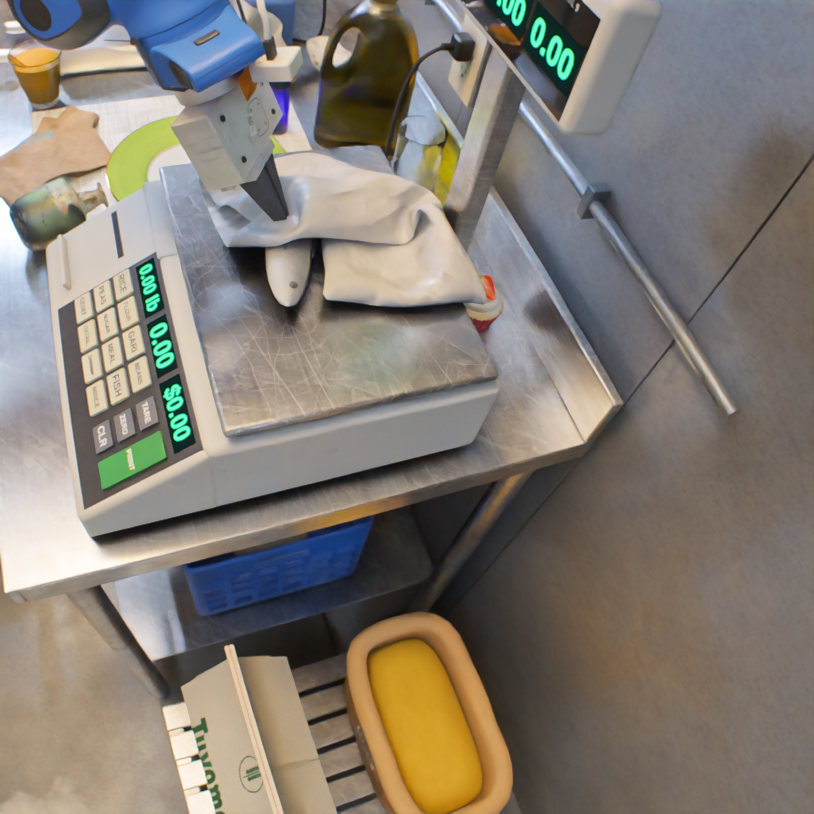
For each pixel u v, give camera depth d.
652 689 0.882
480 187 0.692
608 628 0.960
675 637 0.817
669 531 0.794
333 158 0.821
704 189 0.632
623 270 0.775
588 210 0.774
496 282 0.983
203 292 0.676
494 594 1.317
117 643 0.954
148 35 0.495
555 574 1.076
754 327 0.614
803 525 0.602
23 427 0.728
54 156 0.927
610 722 1.000
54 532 0.676
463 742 1.134
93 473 0.642
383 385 0.658
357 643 1.127
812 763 0.627
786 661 0.647
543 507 1.070
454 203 0.726
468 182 0.688
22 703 1.339
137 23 0.491
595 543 0.951
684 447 0.742
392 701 1.146
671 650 0.829
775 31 0.507
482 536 1.140
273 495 0.747
